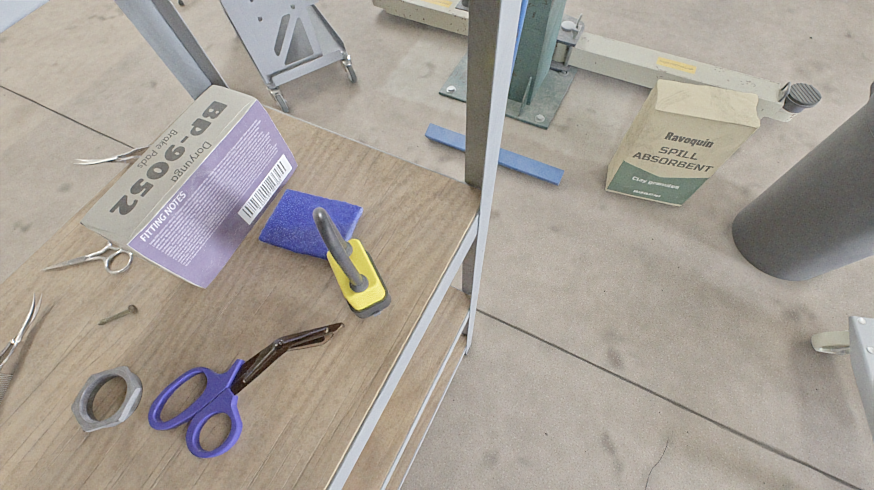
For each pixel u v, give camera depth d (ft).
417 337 1.274
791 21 6.084
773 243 3.928
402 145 5.288
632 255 4.408
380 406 1.182
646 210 4.665
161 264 1.091
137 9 1.385
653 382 3.792
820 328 3.954
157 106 5.840
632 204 4.711
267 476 1.037
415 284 1.267
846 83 5.447
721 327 4.002
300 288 1.278
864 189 3.013
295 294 1.269
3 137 5.686
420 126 5.430
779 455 3.475
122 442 1.090
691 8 6.333
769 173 4.826
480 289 4.303
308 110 5.665
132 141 5.539
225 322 1.237
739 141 3.635
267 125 1.275
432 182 1.448
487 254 4.493
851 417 3.582
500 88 0.920
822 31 5.950
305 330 1.213
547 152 5.126
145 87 6.043
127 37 6.636
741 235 4.302
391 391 1.244
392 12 6.353
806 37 5.905
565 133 5.259
